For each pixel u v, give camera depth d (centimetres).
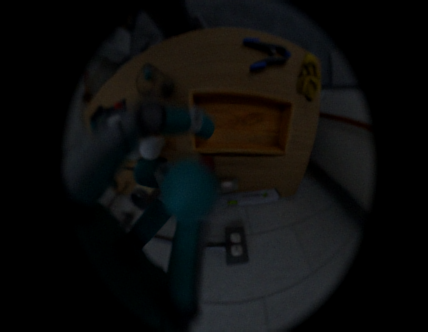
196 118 6.2
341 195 29.5
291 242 23.4
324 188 40.0
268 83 20.5
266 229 30.6
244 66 18.9
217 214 39.3
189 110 5.6
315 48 41.6
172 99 23.0
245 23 48.3
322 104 25.6
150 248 23.9
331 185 39.9
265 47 14.4
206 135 7.9
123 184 39.4
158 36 50.9
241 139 27.5
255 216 36.5
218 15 44.0
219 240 29.4
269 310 8.6
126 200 42.7
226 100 22.7
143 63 16.2
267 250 23.8
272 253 22.5
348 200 23.9
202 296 14.0
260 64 16.7
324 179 47.2
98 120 20.5
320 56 44.9
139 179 5.2
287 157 30.8
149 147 18.3
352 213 16.7
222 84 21.6
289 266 17.0
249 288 15.2
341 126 16.7
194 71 19.7
